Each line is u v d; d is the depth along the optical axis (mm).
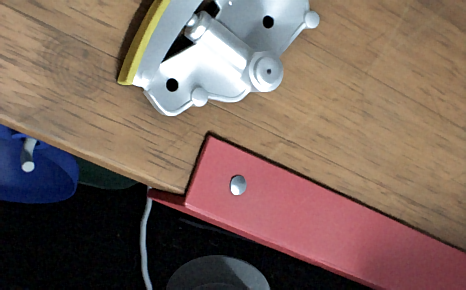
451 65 481
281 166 435
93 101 388
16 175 880
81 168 1026
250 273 238
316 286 1508
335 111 447
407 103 468
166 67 396
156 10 388
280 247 441
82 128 386
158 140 403
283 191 433
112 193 1324
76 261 1305
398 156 468
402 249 470
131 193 1338
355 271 457
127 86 394
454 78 483
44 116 378
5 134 741
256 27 414
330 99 445
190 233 1389
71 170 790
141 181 423
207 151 412
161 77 395
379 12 456
